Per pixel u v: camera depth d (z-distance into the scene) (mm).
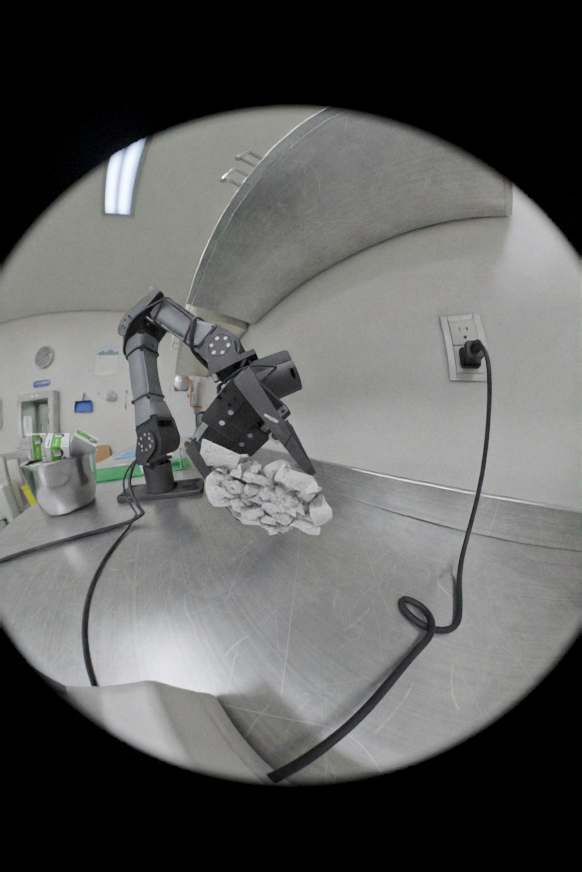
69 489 96
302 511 102
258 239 170
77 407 796
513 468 96
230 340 182
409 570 97
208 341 179
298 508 104
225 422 142
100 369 943
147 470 210
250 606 78
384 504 212
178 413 1361
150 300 146
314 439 391
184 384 1362
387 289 190
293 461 363
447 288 112
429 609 54
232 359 187
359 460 305
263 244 186
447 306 127
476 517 109
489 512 96
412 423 220
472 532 110
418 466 218
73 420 784
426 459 207
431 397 190
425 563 98
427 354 179
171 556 111
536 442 64
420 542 129
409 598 67
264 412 112
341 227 132
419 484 172
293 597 89
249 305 426
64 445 91
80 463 122
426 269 121
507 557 52
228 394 126
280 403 162
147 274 622
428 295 142
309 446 406
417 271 134
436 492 154
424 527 152
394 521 179
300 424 421
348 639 51
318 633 58
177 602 66
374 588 89
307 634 58
